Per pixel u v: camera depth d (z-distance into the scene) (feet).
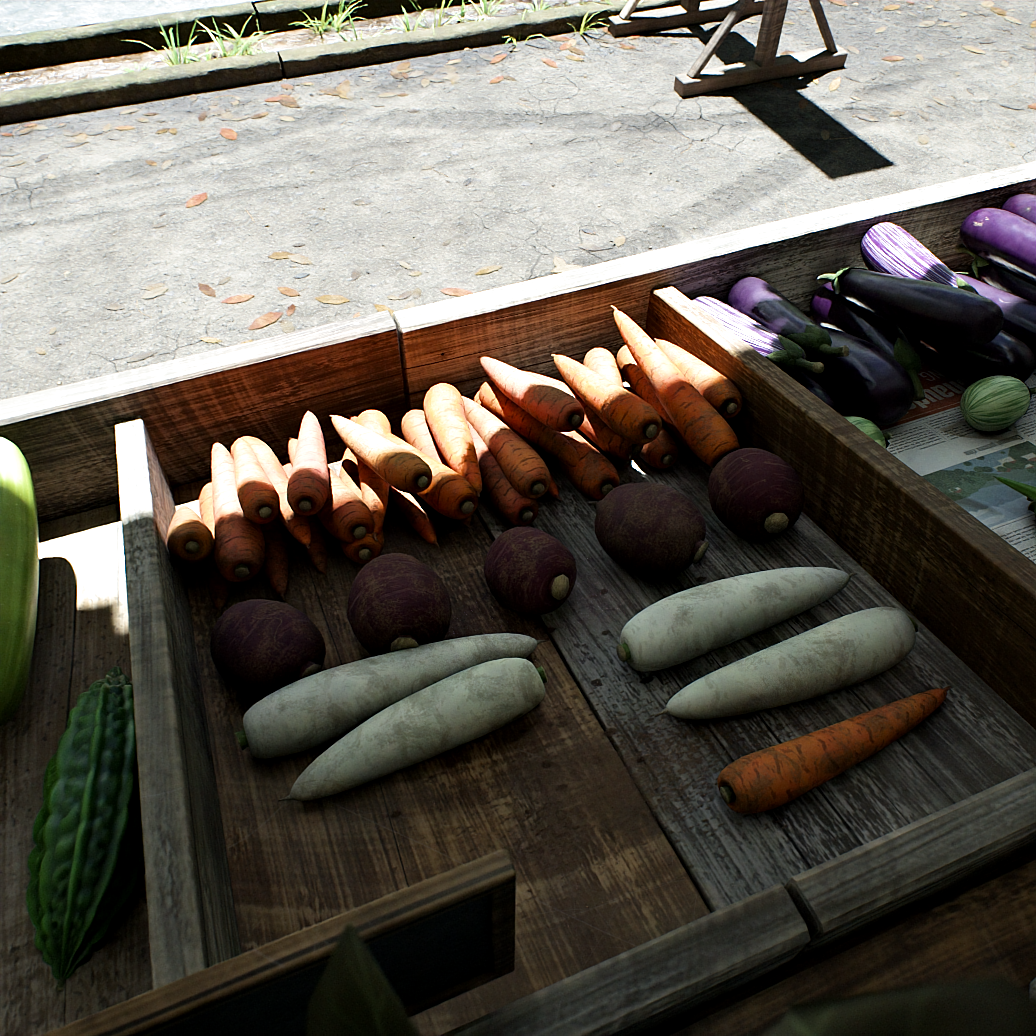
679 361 2.385
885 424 2.328
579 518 2.189
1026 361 2.367
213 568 2.050
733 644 1.839
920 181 7.879
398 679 1.685
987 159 8.137
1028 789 1.092
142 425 2.179
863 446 1.905
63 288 6.776
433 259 7.056
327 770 1.574
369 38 9.346
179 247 7.139
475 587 2.024
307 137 8.313
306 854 1.535
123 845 1.428
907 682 1.733
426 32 9.471
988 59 9.512
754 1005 1.020
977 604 1.678
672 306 2.476
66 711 1.821
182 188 7.717
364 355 2.346
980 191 2.806
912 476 1.814
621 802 1.572
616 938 1.387
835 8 10.378
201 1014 0.752
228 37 9.724
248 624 1.715
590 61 9.412
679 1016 1.038
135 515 1.891
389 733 1.593
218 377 2.221
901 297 2.378
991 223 2.711
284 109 8.669
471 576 2.053
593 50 9.589
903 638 1.686
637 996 0.942
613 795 1.584
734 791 1.484
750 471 1.965
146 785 1.358
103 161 8.004
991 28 10.039
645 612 1.761
